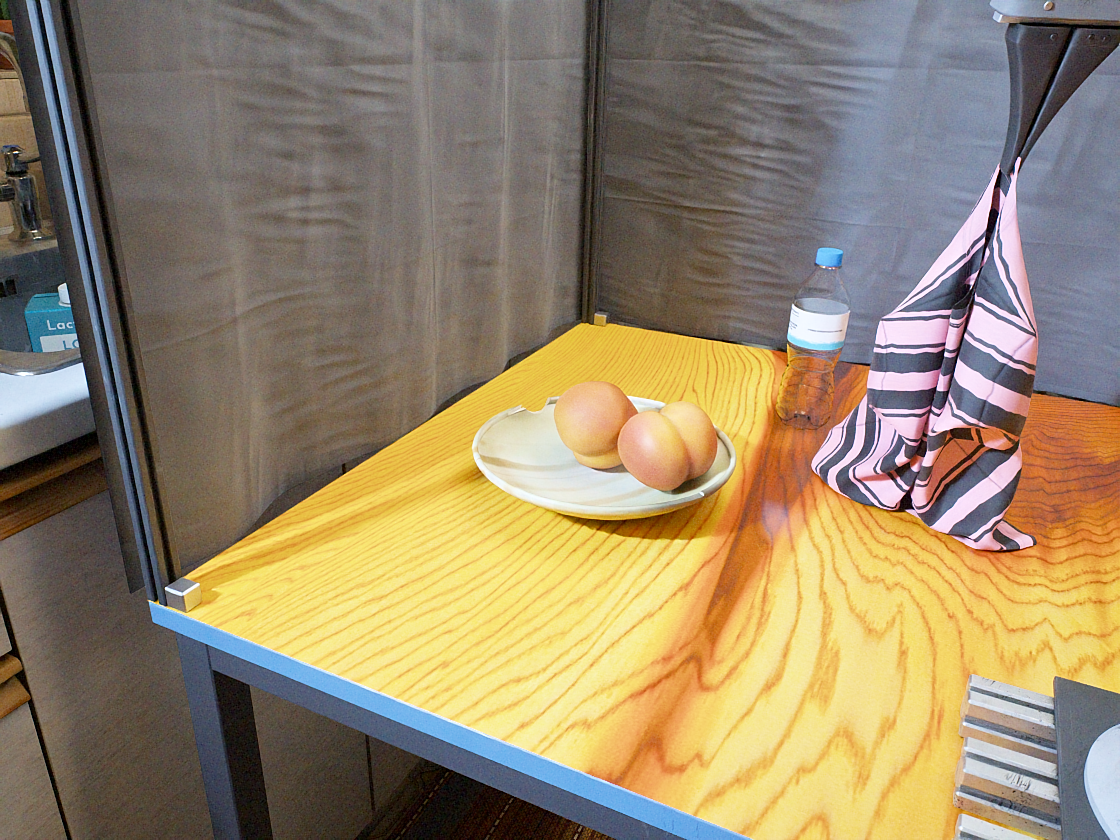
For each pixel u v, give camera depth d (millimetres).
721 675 603
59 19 501
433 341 984
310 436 840
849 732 556
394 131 840
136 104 588
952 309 705
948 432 737
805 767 528
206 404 691
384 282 869
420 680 593
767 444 949
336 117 772
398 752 1267
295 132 737
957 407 707
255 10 678
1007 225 685
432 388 997
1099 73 966
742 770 525
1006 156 680
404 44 827
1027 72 628
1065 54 623
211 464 708
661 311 1304
